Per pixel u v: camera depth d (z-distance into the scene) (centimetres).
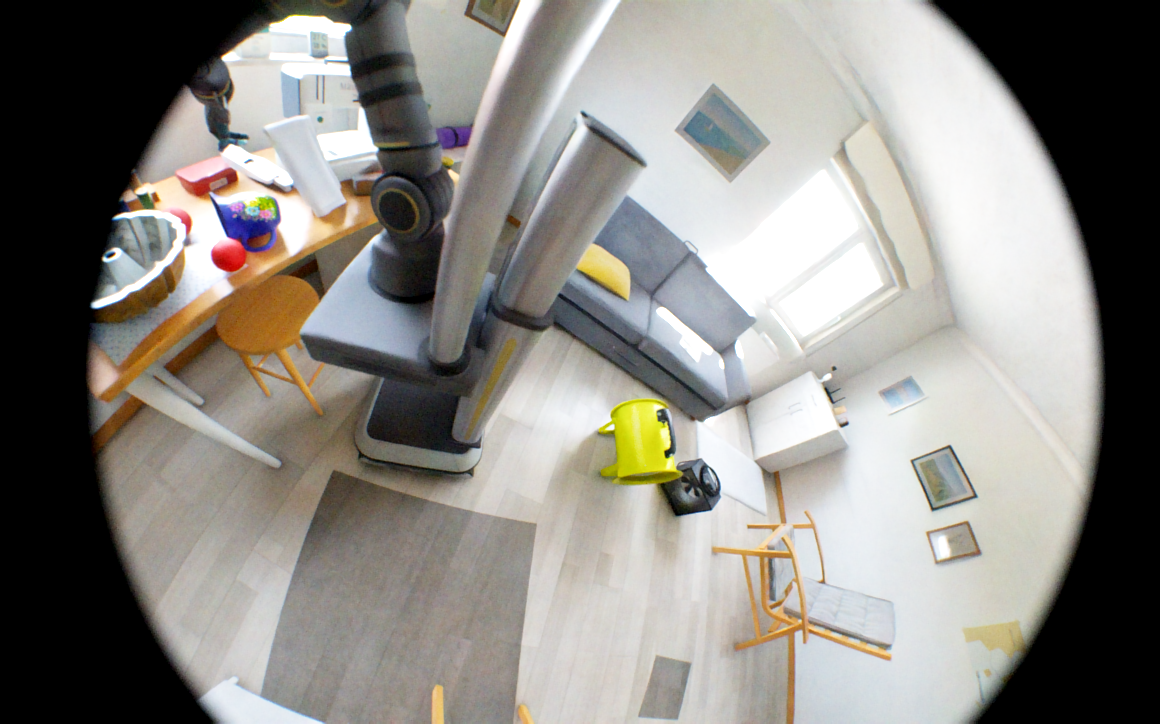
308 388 67.2
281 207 37.0
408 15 46.3
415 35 55.6
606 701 79.5
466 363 39.6
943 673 57.7
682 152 147.9
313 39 30.3
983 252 74.7
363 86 15.2
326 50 36.2
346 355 31.0
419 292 39.0
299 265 86.0
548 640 85.3
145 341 14.2
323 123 34.9
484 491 104.8
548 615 91.3
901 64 46.0
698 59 100.7
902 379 185.2
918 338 179.3
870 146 97.6
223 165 25.5
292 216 38.3
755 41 83.4
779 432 243.5
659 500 157.5
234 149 25.5
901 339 188.2
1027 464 69.7
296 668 36.3
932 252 123.4
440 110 101.3
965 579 78.4
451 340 32.2
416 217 27.9
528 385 144.9
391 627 60.1
